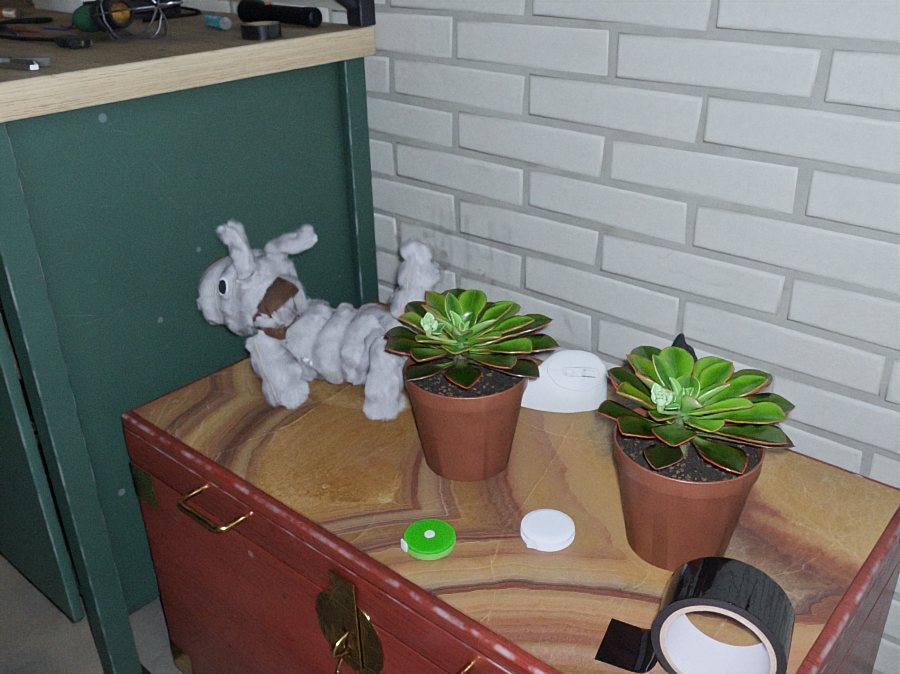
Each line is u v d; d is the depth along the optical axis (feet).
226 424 3.368
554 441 3.221
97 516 3.708
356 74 4.130
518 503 2.891
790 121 3.037
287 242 3.401
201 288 3.393
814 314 3.226
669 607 2.105
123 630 3.991
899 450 3.199
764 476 3.002
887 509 2.828
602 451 3.156
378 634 2.736
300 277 4.290
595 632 2.373
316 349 3.335
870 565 2.604
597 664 2.273
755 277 3.331
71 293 3.389
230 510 3.121
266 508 2.932
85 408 3.578
